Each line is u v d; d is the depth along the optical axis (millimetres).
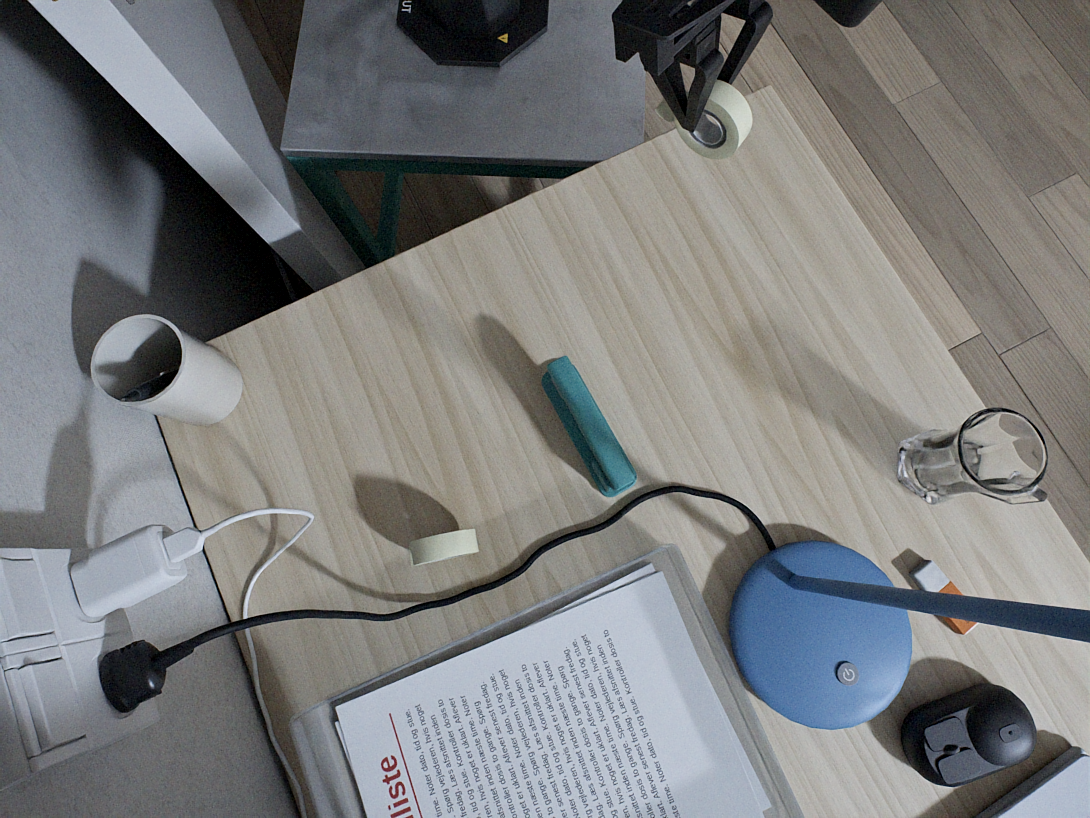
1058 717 523
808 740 521
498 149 813
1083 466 1306
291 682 535
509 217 630
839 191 633
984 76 1516
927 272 1405
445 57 834
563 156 810
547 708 521
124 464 515
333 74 841
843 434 578
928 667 533
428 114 826
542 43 849
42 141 634
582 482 571
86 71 832
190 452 580
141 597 376
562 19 857
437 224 1443
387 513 566
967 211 1437
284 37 1560
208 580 553
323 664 538
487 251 622
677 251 620
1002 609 270
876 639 518
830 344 597
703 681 525
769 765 517
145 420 576
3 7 690
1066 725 522
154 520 519
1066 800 494
